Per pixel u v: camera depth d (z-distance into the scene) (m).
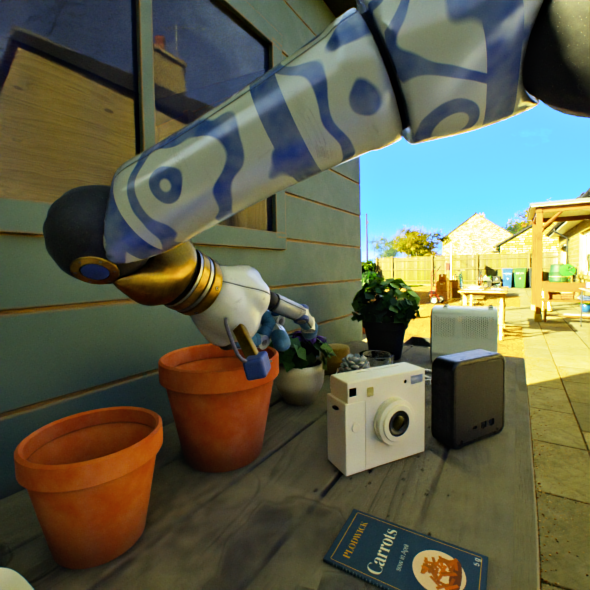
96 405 0.484
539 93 0.164
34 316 0.420
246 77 1.542
